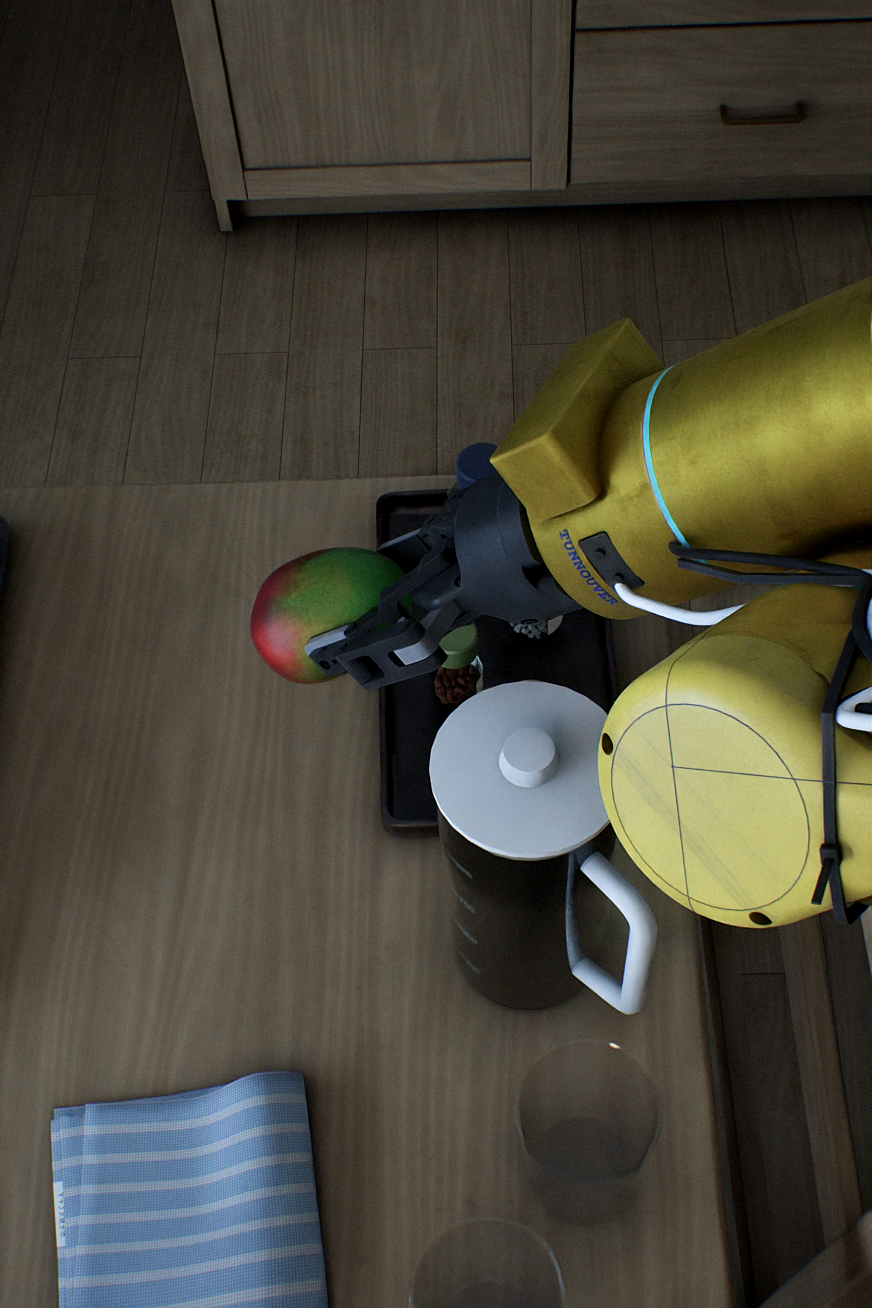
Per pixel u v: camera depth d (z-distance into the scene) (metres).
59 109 2.657
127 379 2.306
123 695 1.106
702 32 2.154
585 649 1.104
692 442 0.627
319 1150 0.925
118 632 1.136
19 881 1.030
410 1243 0.894
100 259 2.449
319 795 1.055
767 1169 1.644
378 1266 0.888
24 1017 0.978
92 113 2.647
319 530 1.180
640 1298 0.872
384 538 1.157
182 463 2.212
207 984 0.985
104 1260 0.888
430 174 2.353
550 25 2.145
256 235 2.464
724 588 0.680
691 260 2.392
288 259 2.431
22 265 2.449
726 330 2.309
